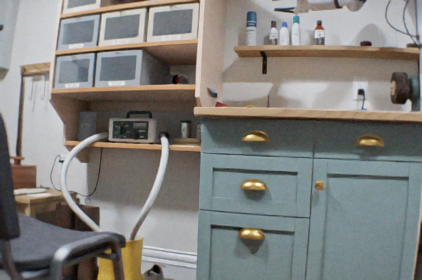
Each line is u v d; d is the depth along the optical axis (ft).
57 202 5.446
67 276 5.306
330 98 5.395
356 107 5.289
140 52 4.968
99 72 5.126
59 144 6.659
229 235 4.292
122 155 6.281
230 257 4.282
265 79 5.663
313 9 4.313
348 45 5.336
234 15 5.821
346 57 5.320
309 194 4.039
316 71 5.459
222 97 5.837
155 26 5.149
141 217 4.700
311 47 5.064
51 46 6.802
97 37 5.196
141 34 4.965
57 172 6.657
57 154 6.666
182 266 5.870
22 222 3.261
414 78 4.185
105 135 5.696
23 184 6.024
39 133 6.806
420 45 3.754
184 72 6.019
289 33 5.580
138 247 5.116
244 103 5.741
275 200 4.163
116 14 5.095
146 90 4.938
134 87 4.936
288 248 4.107
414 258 3.696
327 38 5.423
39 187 6.610
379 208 3.852
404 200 3.779
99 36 5.246
